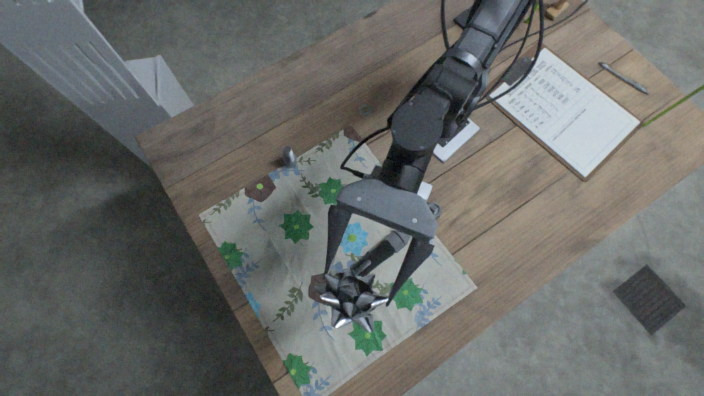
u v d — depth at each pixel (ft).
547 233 2.700
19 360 4.656
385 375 2.389
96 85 3.213
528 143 2.922
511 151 2.898
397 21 3.269
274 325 2.467
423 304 2.526
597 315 4.949
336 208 1.648
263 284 2.548
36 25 2.589
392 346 2.440
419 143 1.399
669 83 3.117
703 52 6.296
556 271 2.616
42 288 4.924
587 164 2.856
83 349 4.705
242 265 2.585
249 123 2.931
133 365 4.658
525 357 4.770
